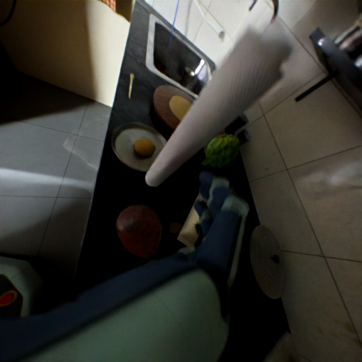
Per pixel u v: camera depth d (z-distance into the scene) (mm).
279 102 510
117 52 862
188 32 794
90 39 794
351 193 325
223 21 760
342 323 312
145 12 621
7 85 862
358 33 289
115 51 857
